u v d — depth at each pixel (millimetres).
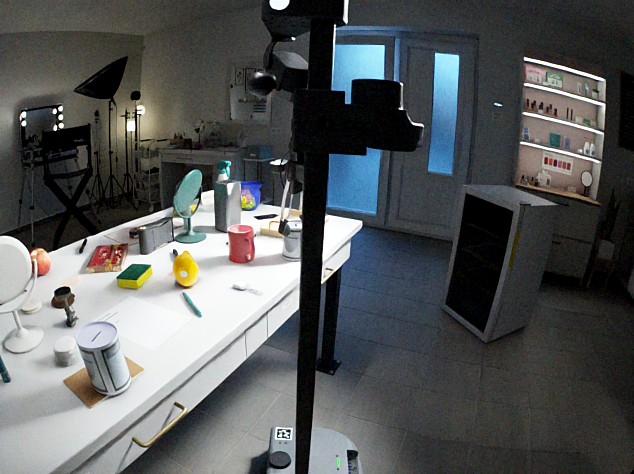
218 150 3688
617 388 1313
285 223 1061
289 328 2079
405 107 3438
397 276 2808
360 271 2875
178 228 1352
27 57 2711
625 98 2181
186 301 845
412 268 2963
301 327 651
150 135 4769
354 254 3207
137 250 1122
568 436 1115
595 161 2491
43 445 349
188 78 4215
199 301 851
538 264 1872
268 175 4123
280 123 3871
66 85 3424
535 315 2199
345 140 525
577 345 1791
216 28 3836
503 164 3018
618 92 2210
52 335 622
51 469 313
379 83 503
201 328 743
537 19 2391
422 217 3718
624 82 2130
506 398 1457
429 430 1322
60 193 3025
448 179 3485
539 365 1667
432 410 1441
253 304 859
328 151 531
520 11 2436
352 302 2403
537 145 2617
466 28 2755
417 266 3006
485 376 1640
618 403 1200
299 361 678
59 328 653
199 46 4009
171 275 970
